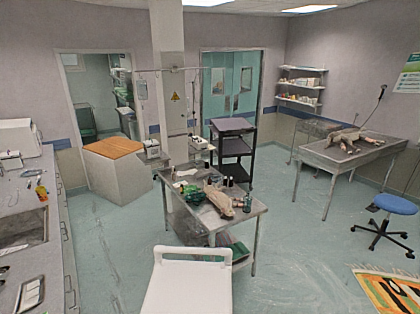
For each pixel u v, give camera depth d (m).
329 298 2.342
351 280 2.520
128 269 2.647
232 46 4.404
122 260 2.757
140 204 3.717
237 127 3.655
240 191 2.425
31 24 3.018
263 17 4.494
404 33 3.459
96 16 3.259
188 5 3.193
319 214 3.483
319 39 4.356
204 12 3.908
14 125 2.920
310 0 3.029
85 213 3.527
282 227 3.240
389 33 3.563
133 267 2.670
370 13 3.701
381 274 2.599
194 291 1.474
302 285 2.462
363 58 3.839
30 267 1.574
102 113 6.467
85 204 3.725
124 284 2.481
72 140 3.677
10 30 2.971
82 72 5.893
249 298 2.339
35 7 2.994
